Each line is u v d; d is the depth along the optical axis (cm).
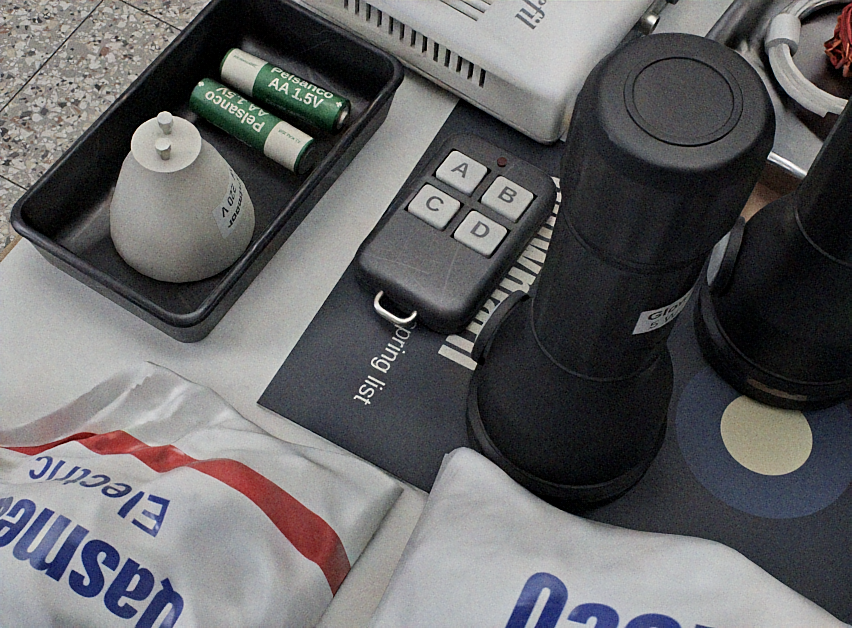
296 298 44.7
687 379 43.5
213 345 43.7
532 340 36.3
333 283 45.0
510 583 30.7
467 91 47.5
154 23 168.9
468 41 45.7
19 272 44.7
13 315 43.9
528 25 46.0
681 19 51.3
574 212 29.4
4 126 160.3
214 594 35.9
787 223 38.8
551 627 30.2
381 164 47.5
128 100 45.0
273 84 46.8
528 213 44.7
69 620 33.6
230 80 47.3
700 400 43.1
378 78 47.2
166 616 35.0
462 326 43.5
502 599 30.5
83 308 44.1
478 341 39.4
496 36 45.7
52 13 168.8
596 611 29.8
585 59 45.5
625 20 46.6
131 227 42.9
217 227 43.1
